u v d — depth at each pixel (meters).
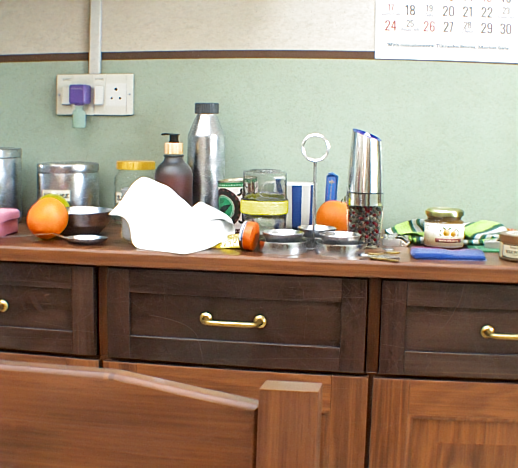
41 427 0.510
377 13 1.838
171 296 1.525
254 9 1.882
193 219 1.600
